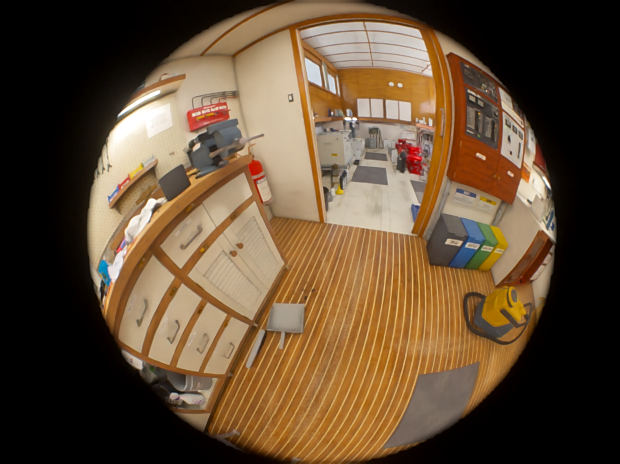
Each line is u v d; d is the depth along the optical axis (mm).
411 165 2506
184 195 307
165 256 275
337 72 2608
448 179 742
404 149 2817
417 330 645
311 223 1549
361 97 3198
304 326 797
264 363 602
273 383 498
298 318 838
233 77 585
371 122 3735
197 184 346
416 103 2630
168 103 239
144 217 249
